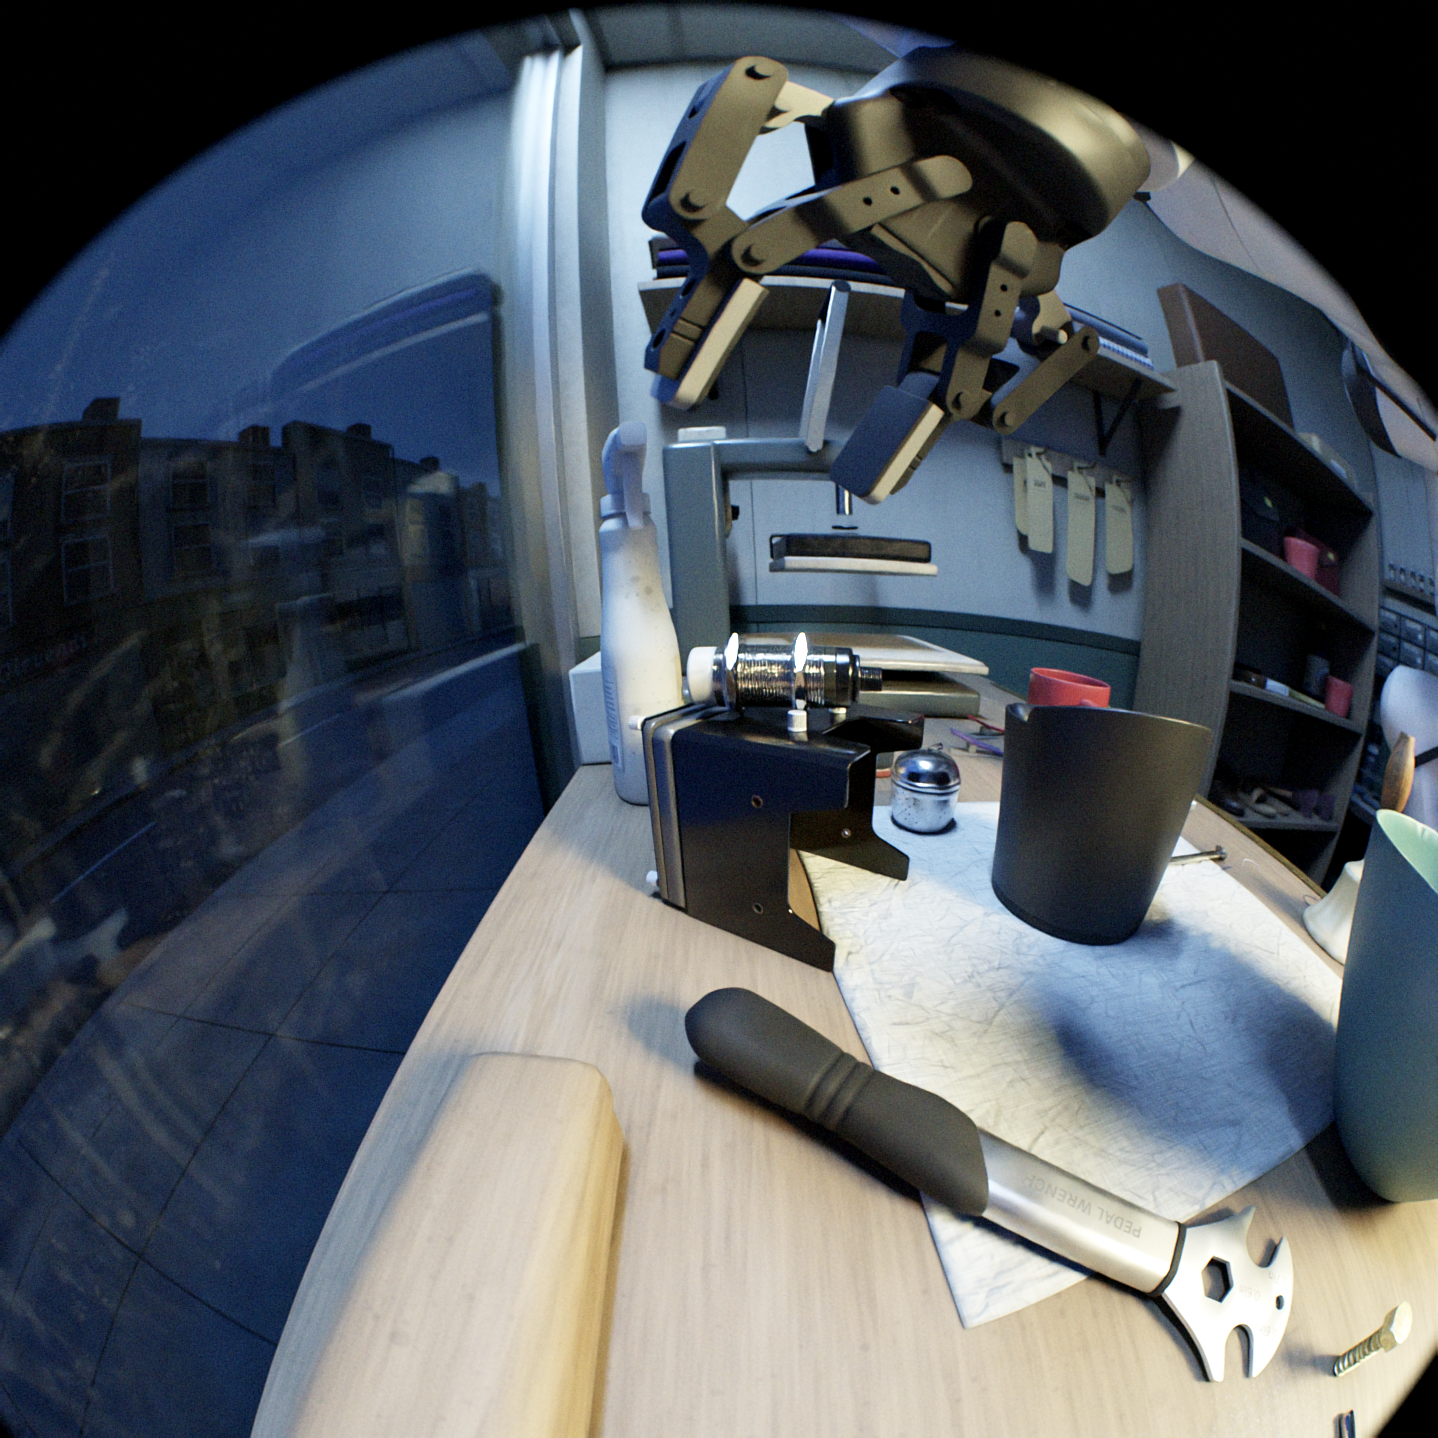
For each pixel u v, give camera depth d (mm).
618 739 405
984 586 919
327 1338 73
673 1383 101
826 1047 165
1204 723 755
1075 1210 111
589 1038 216
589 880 328
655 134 332
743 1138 172
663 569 952
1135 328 480
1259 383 319
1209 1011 181
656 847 282
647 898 307
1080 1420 66
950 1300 112
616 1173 149
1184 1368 64
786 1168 160
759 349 702
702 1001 188
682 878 280
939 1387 90
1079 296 479
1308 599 612
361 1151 164
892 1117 142
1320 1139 101
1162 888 274
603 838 377
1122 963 222
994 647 983
